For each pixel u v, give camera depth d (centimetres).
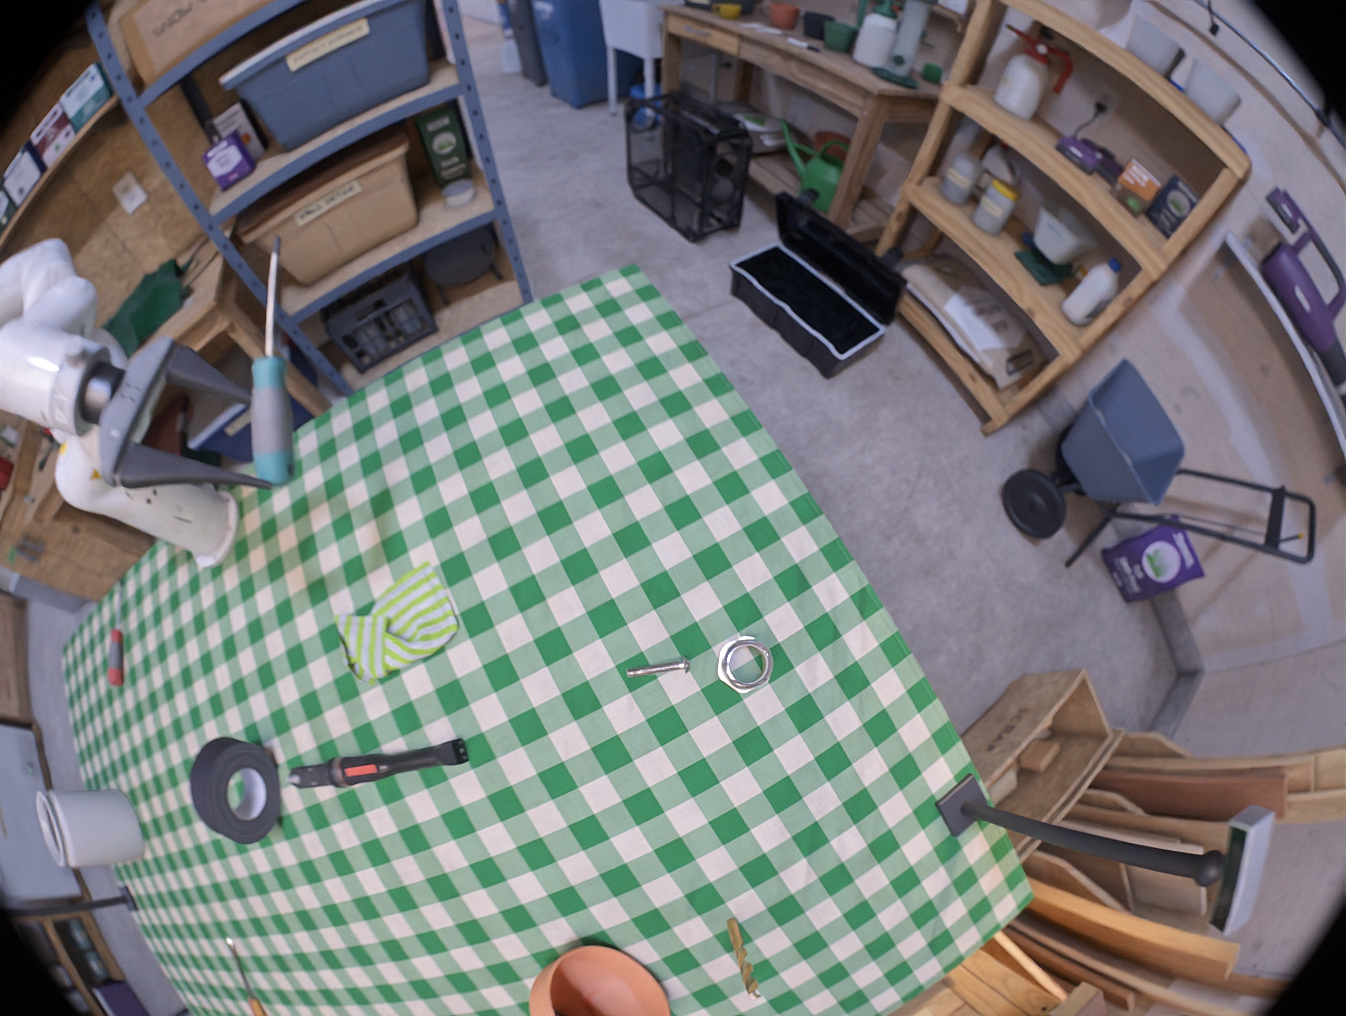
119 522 94.8
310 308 100.2
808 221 136.5
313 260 94.6
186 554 49.1
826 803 43.1
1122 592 125.9
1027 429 149.4
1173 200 53.1
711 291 163.6
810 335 140.7
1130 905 48.4
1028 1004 26.6
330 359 151.8
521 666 47.5
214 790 28.5
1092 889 52.0
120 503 30.0
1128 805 62.5
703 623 49.7
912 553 131.3
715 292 163.5
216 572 48.6
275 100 49.2
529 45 207.5
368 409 57.9
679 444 56.8
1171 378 91.5
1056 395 141.0
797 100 167.5
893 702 46.9
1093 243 82.4
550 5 152.1
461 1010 31.2
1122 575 124.2
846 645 49.1
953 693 117.0
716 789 43.7
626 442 56.7
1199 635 103.6
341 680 45.5
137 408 18.6
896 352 157.5
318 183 74.6
